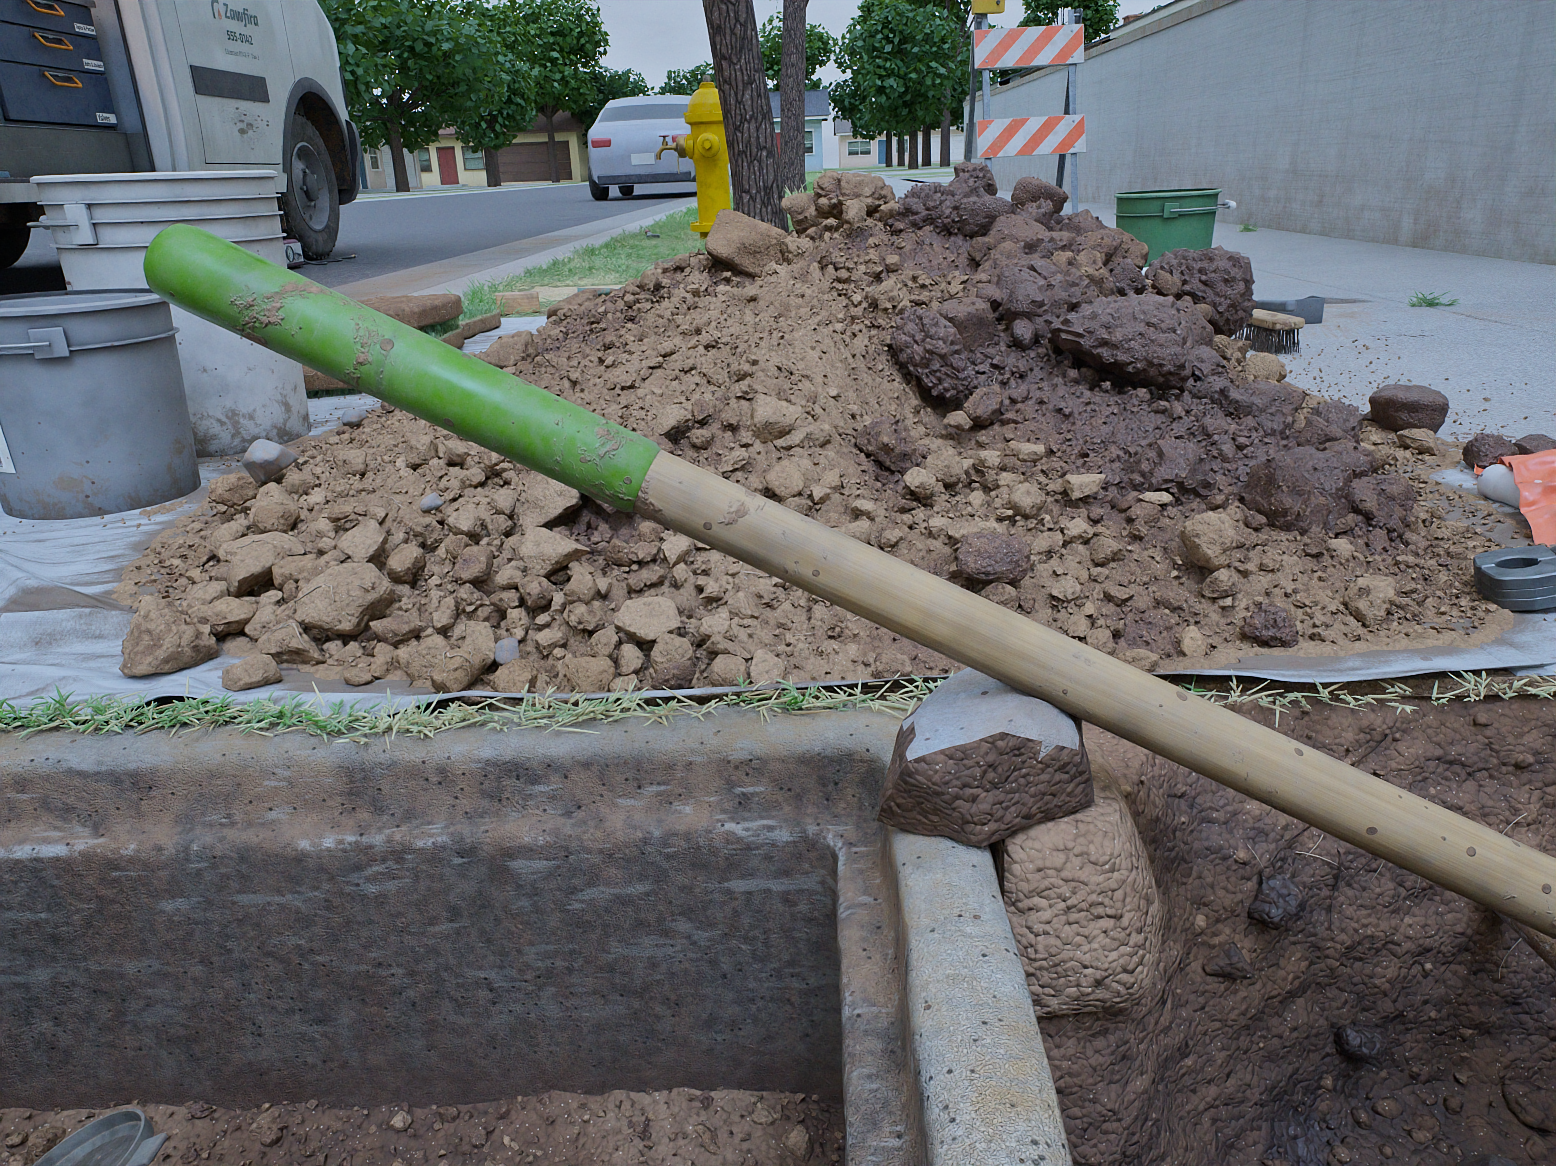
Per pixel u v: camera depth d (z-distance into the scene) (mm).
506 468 1111
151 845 751
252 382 1634
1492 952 817
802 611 884
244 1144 808
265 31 5233
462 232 8502
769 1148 777
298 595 926
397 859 747
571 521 999
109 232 1512
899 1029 550
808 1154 777
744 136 4617
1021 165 10786
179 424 1411
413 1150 805
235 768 756
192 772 758
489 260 5510
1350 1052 795
